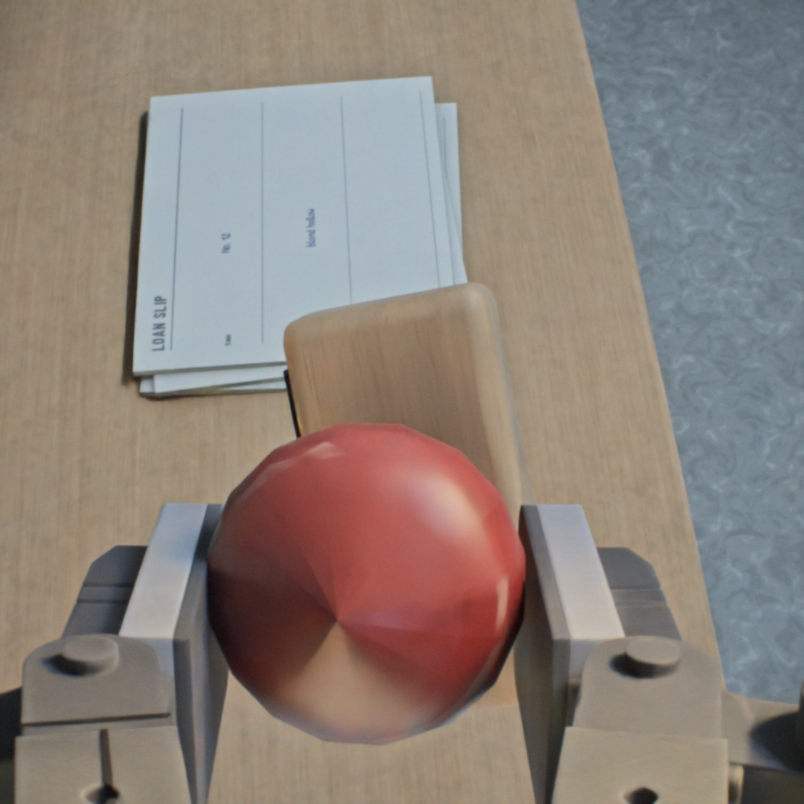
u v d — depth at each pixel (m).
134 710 0.129
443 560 0.152
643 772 0.111
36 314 0.436
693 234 1.603
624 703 0.131
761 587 1.356
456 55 0.492
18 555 0.389
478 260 0.441
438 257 0.434
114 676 0.135
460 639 0.153
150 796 0.107
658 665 0.134
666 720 0.128
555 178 0.458
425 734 0.357
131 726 0.127
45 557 0.389
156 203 0.451
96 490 0.400
